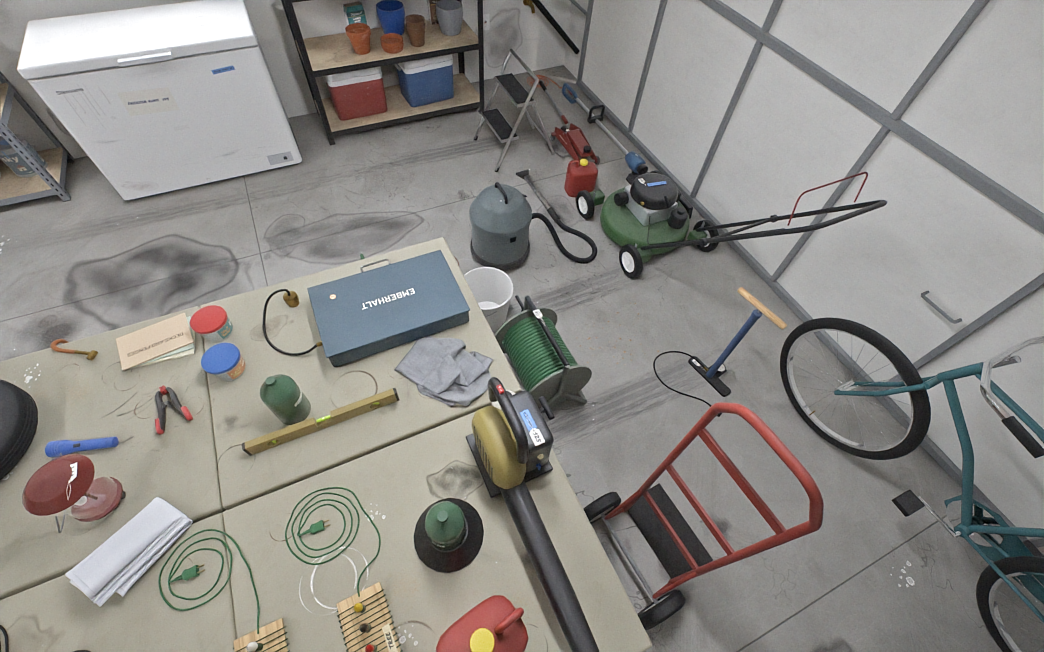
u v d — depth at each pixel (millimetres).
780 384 2468
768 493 2142
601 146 3572
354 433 1441
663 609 1689
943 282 2011
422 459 1406
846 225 2316
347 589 1207
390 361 1589
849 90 2075
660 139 3344
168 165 2890
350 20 3178
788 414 2372
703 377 2465
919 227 2027
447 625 1173
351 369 1565
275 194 3100
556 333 2184
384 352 1607
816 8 2120
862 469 2227
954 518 1875
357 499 1328
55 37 2455
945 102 1807
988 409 2011
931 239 2000
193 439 1407
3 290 2567
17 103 2863
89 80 2424
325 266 2773
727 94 2704
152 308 2548
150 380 1507
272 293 1626
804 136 2365
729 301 2771
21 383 1481
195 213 2967
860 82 2054
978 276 1891
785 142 2470
